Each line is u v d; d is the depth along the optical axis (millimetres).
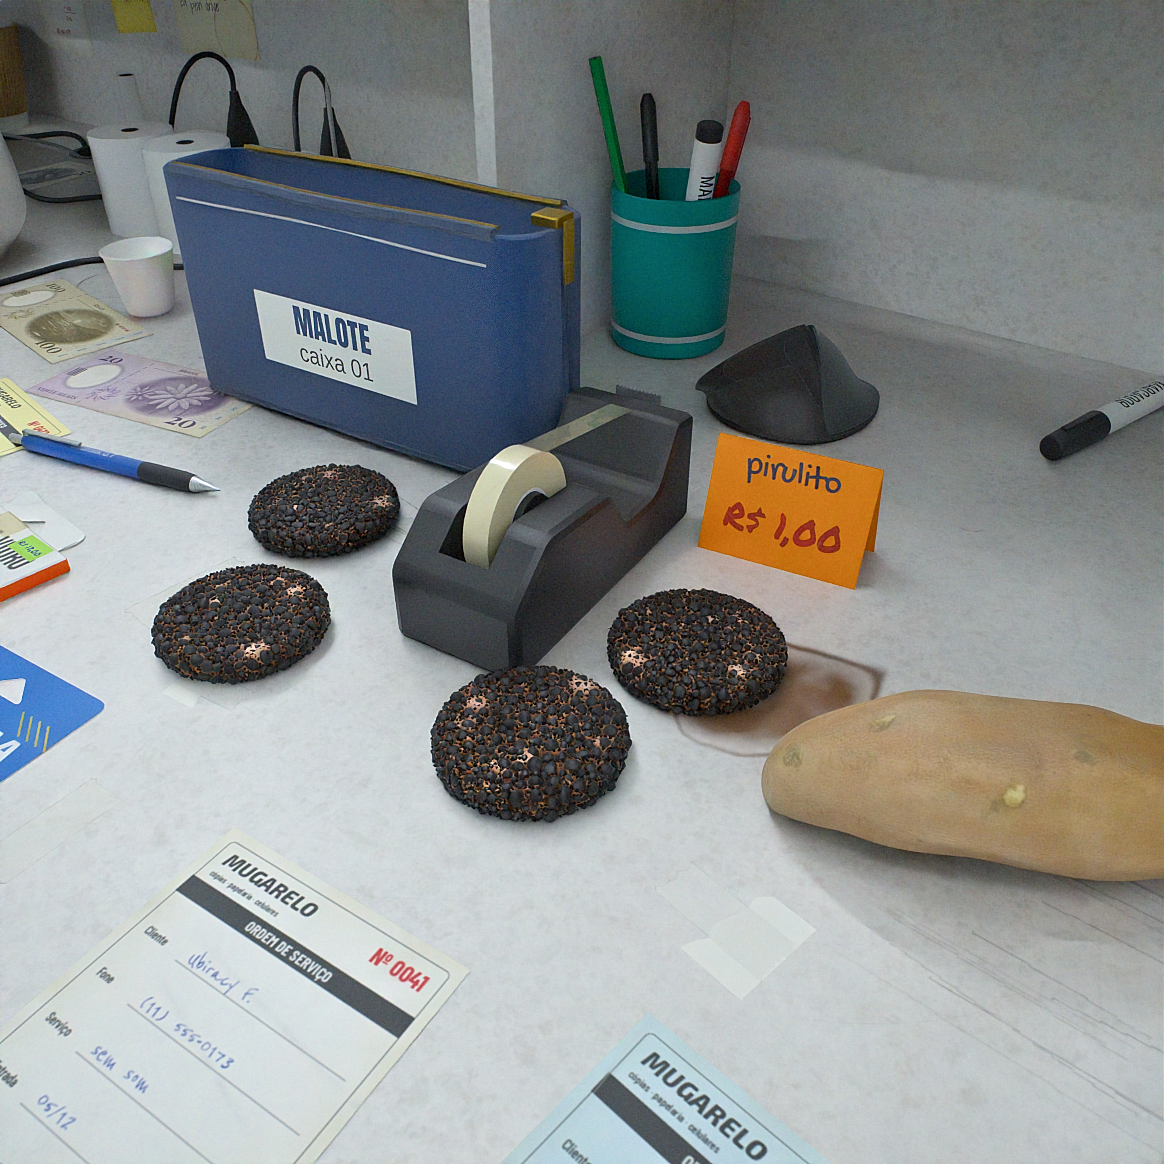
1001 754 304
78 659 419
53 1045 282
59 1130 264
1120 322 644
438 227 465
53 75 1250
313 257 519
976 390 626
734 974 301
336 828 347
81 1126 264
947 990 297
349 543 476
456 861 336
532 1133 264
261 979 300
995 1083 274
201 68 1074
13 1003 294
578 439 486
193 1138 262
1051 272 656
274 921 316
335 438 576
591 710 376
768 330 703
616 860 336
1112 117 595
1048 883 327
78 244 864
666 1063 279
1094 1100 270
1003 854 305
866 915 318
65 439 550
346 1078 275
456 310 485
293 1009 292
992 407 607
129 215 867
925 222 690
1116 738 305
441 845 341
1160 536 493
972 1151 260
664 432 467
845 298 751
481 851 339
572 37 583
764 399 564
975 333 699
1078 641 428
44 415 599
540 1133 264
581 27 586
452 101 890
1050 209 639
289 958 305
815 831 345
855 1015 291
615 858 336
